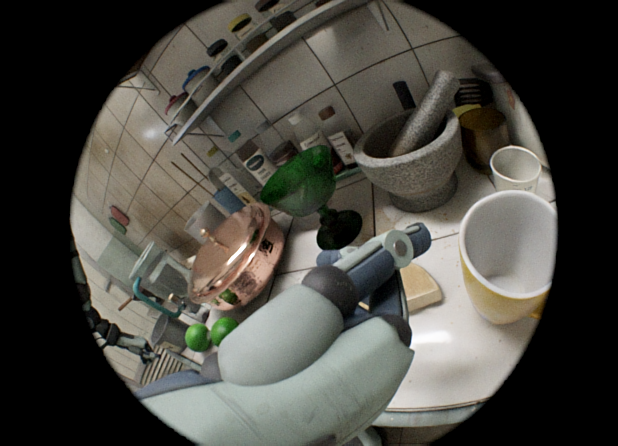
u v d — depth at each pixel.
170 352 0.434
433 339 0.179
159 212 0.925
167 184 0.761
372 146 0.316
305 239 0.416
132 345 0.344
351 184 0.448
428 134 0.236
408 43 0.314
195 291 0.346
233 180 0.547
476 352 0.143
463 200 0.257
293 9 0.293
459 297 0.189
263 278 0.355
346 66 0.386
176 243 1.132
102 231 1.265
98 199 0.964
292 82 0.432
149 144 0.613
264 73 0.420
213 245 0.409
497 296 0.091
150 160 0.671
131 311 1.220
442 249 0.236
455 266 0.212
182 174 0.707
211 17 0.299
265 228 0.358
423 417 0.130
